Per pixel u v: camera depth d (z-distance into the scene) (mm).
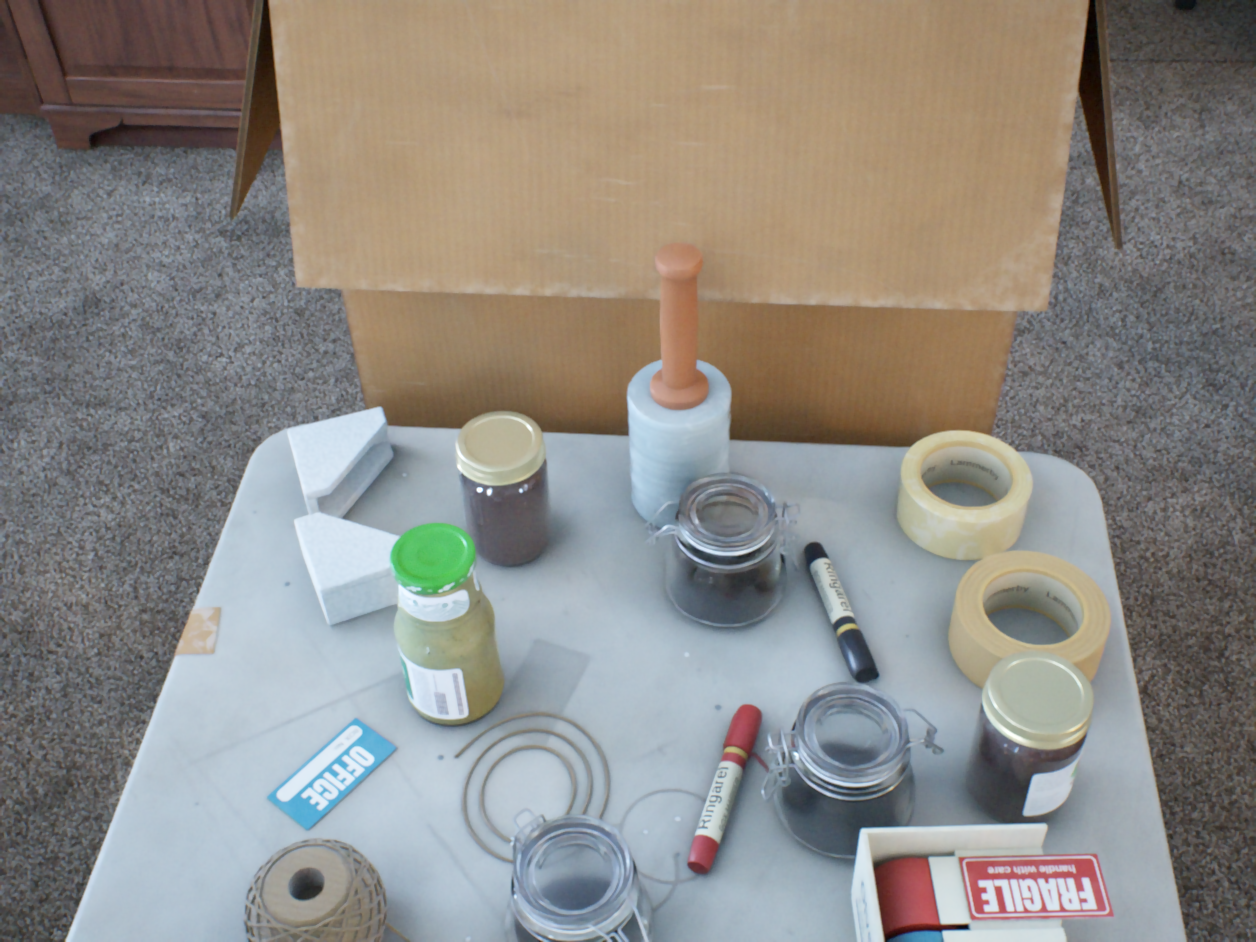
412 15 1130
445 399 1440
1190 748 1983
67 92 2967
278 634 1208
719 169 1157
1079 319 2610
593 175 1168
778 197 1162
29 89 3118
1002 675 1012
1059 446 2389
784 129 1140
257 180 2986
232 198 1304
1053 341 2572
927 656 1174
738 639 1191
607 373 1397
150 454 2438
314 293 2723
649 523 1187
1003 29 1095
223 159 3040
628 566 1249
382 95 1157
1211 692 2050
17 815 1959
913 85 1118
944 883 967
